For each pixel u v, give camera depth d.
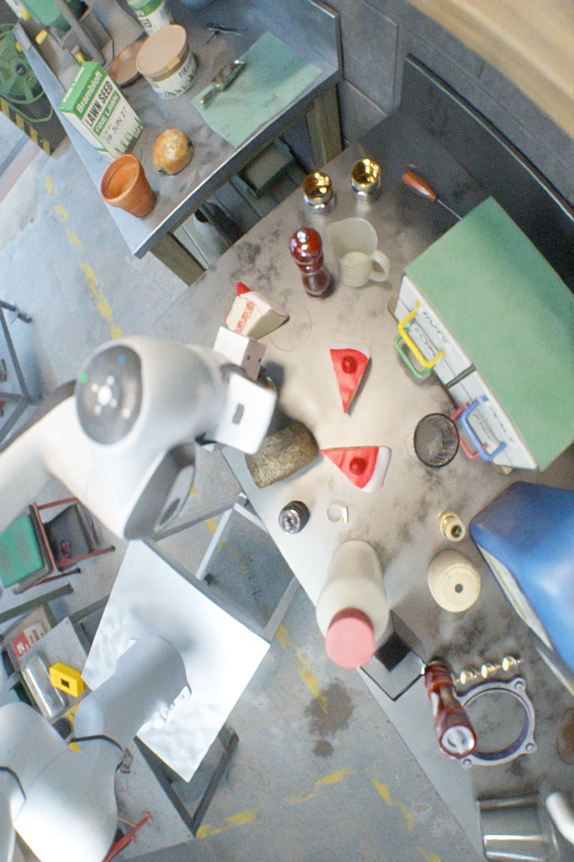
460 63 0.410
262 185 1.277
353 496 0.552
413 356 0.539
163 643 0.679
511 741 0.453
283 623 1.441
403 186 0.556
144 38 0.795
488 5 0.158
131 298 1.743
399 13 0.433
